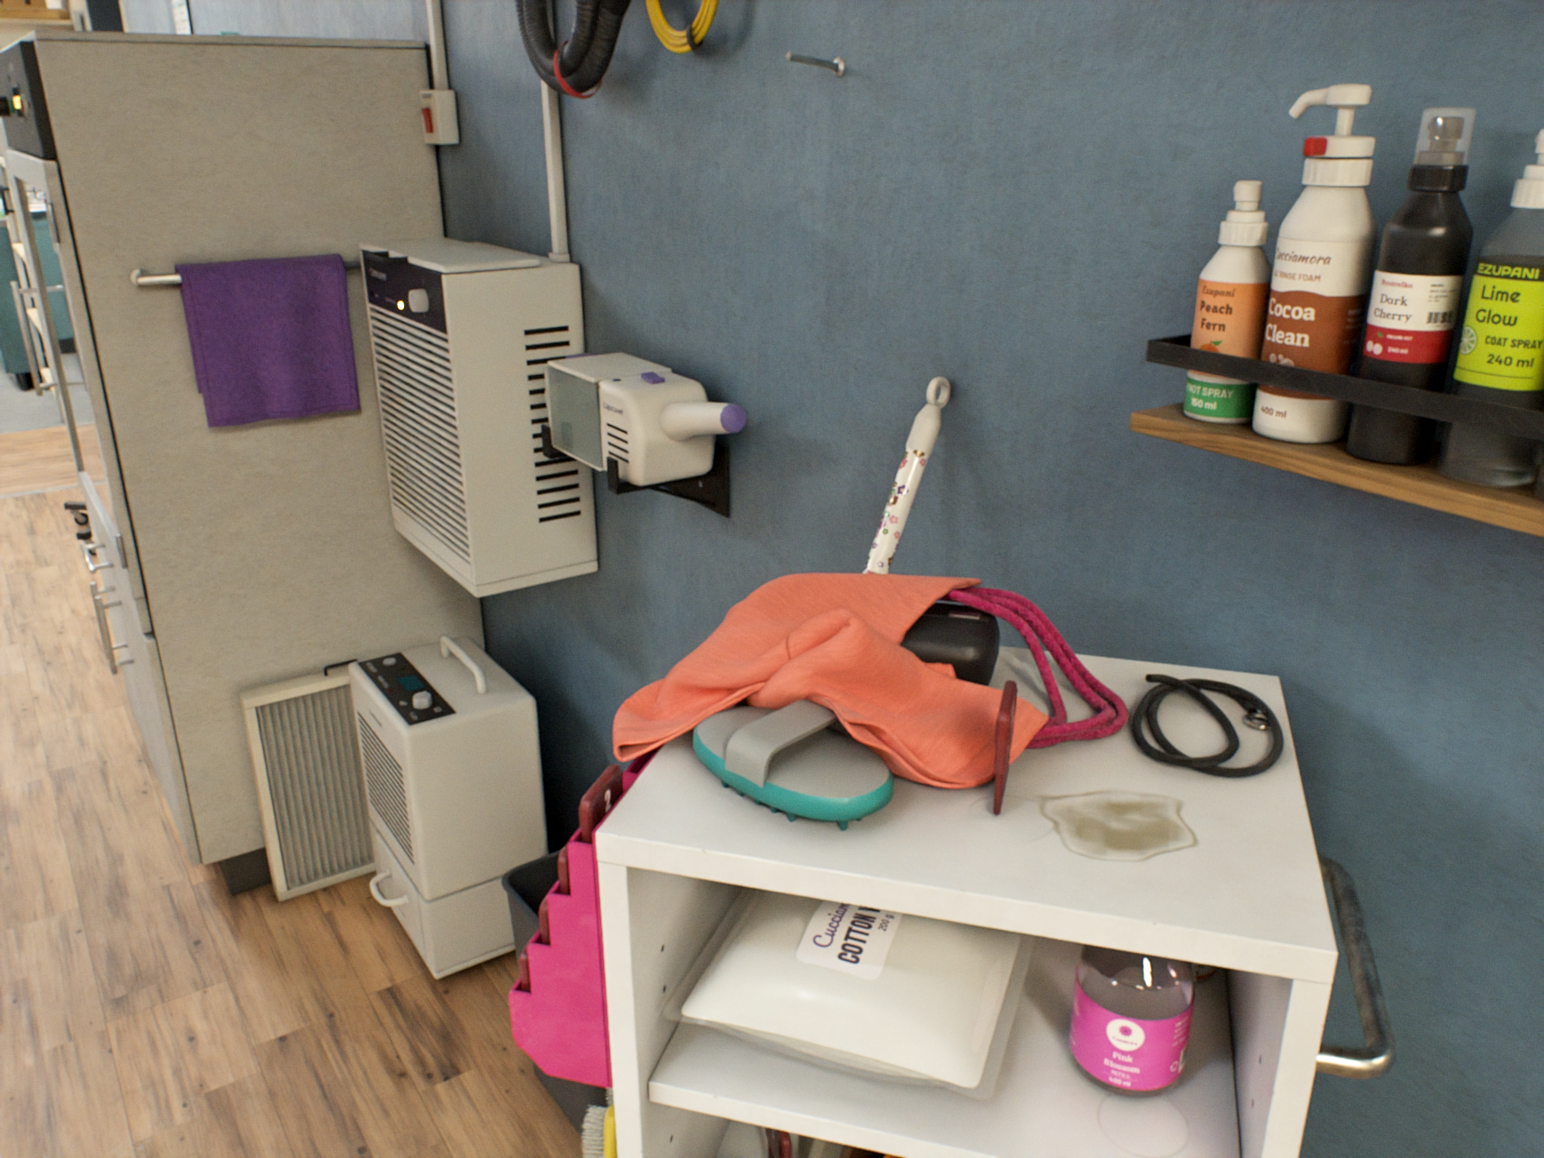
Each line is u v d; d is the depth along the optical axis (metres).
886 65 1.153
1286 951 0.612
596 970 0.750
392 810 2.134
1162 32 0.897
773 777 0.711
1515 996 0.822
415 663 2.201
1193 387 0.836
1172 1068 0.762
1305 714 0.914
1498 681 0.788
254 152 2.013
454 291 1.693
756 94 1.337
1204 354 0.808
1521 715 0.780
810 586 0.882
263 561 2.217
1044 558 1.111
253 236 2.049
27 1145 1.810
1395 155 0.775
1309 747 0.917
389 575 2.359
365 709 2.152
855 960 0.784
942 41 1.086
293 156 2.047
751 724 0.737
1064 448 1.063
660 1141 0.824
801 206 1.310
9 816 2.655
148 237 1.964
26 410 6.259
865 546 1.339
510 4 1.807
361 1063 1.964
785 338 1.386
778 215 1.349
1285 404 0.778
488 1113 1.865
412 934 2.203
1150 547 1.006
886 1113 0.759
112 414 2.010
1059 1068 0.794
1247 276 0.796
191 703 2.220
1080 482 1.056
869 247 1.229
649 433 1.457
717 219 1.454
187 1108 1.876
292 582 2.258
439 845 2.051
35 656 3.434
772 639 0.827
